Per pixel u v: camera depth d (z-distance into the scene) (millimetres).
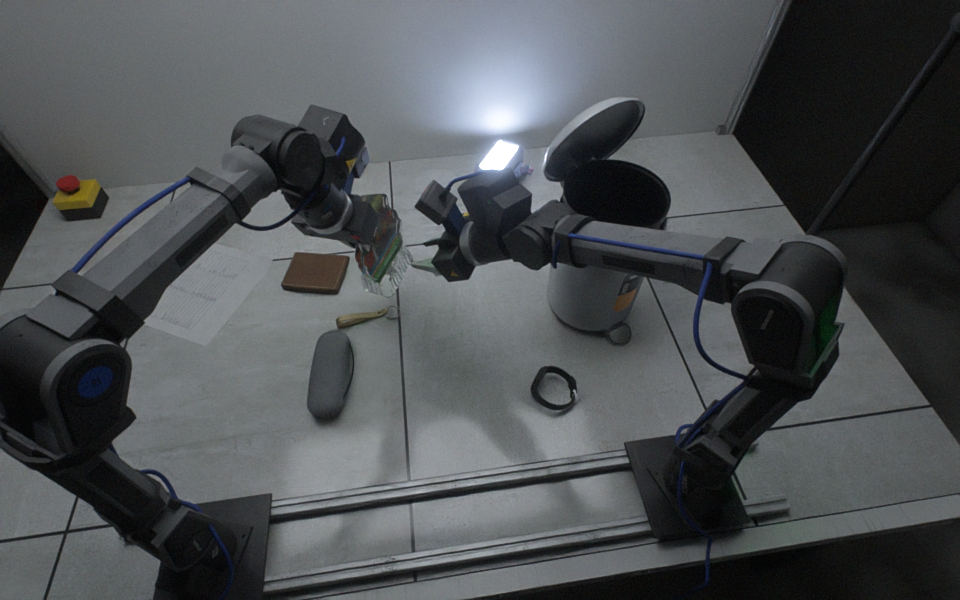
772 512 738
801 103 1573
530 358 902
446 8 976
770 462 789
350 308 968
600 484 770
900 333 1779
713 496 662
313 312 963
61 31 913
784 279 410
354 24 975
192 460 794
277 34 969
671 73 1153
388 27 988
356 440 813
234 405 850
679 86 1182
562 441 811
